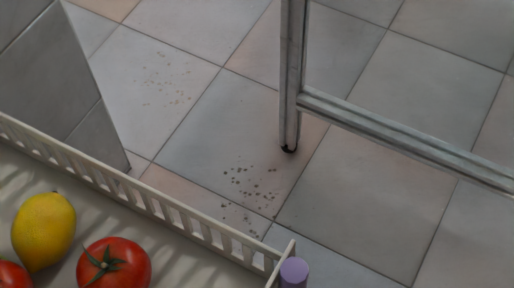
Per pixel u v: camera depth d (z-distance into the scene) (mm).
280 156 1342
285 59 1072
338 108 1148
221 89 1440
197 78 1458
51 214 546
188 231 571
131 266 524
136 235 593
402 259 1214
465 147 1350
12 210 608
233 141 1364
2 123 597
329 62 1480
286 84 1140
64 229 552
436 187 1298
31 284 543
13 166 635
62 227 551
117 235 593
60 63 950
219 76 1460
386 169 1322
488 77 1451
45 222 541
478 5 1574
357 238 1239
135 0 1595
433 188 1297
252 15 1564
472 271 1200
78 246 587
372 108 1407
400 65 1473
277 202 1283
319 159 1337
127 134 1376
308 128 1380
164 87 1445
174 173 1324
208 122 1391
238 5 1582
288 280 425
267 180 1311
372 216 1264
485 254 1218
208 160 1339
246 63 1481
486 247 1226
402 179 1309
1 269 523
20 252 544
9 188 621
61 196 569
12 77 865
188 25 1547
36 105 941
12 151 644
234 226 1255
